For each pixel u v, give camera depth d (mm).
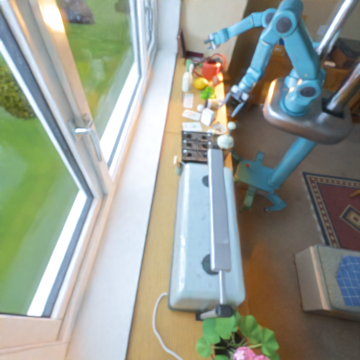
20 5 324
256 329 542
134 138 1113
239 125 2600
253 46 2490
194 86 1542
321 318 1436
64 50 424
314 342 1349
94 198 759
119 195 898
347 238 1833
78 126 558
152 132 1159
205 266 584
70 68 453
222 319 518
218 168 658
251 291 1480
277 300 1467
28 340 434
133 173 976
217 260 488
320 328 1400
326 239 1800
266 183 1743
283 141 2525
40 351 452
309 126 1062
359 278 1260
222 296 447
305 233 1813
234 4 1561
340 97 1071
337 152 2534
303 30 778
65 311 592
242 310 718
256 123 2671
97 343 603
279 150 2417
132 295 685
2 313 376
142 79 1361
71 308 596
